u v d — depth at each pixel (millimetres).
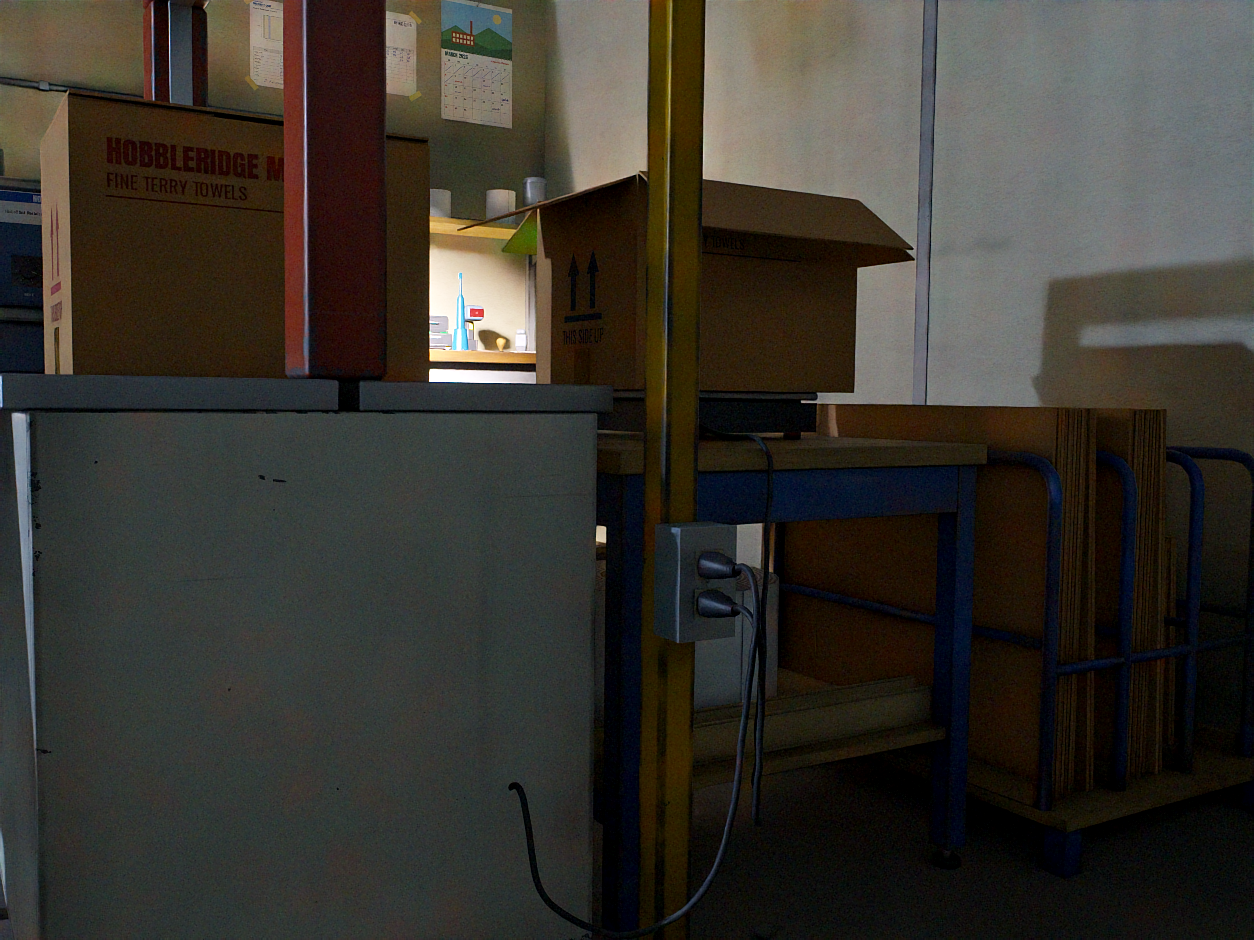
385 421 1115
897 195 2845
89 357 1255
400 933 1156
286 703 1082
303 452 1075
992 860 1800
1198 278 2187
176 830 1037
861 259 1970
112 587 996
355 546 1107
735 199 1634
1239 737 2068
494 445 1177
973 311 2651
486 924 1206
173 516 1019
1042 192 2482
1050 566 1742
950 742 1745
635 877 1458
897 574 2047
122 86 3631
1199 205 2181
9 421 1133
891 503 1649
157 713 1022
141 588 1009
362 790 1126
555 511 1218
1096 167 2368
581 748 1253
